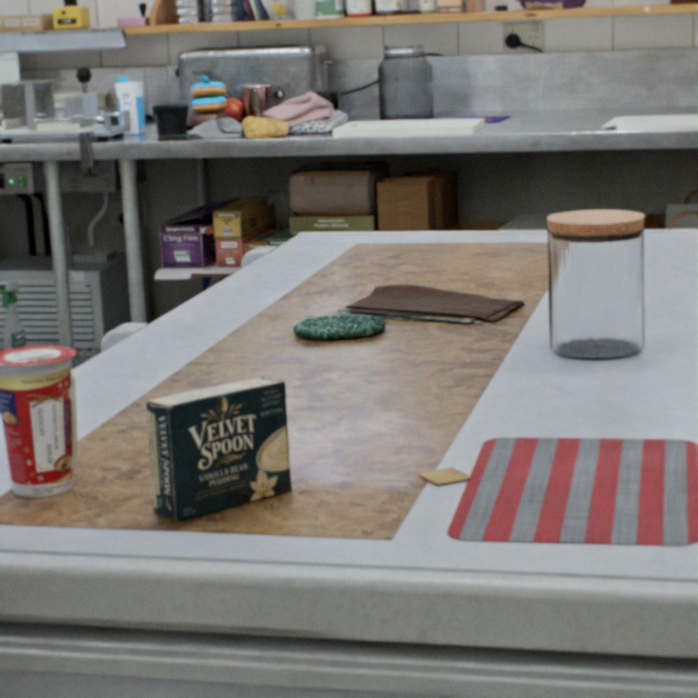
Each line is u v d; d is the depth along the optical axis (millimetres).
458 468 1329
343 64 4647
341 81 4659
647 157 4551
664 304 1940
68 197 4988
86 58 4871
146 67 4787
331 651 1113
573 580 1069
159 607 1130
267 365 1717
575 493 1248
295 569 1113
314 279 2204
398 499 1255
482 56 4549
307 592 1101
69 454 1310
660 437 1391
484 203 4688
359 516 1219
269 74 4488
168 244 4318
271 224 4538
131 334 1916
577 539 1147
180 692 1145
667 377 1594
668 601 1044
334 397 1572
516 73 4537
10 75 4730
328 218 4220
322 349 1781
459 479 1291
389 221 4161
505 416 1480
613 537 1148
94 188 4485
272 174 4819
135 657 1143
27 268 4618
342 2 4515
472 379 1618
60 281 4303
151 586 1128
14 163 4232
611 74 4477
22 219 5040
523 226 4168
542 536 1156
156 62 4822
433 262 2294
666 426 1424
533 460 1338
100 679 1158
